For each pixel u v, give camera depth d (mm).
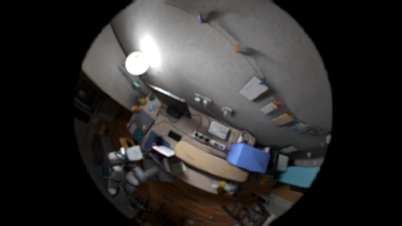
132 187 189
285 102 204
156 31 177
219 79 344
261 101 303
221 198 737
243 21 80
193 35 185
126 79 612
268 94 247
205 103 554
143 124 647
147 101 815
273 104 256
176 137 630
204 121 722
